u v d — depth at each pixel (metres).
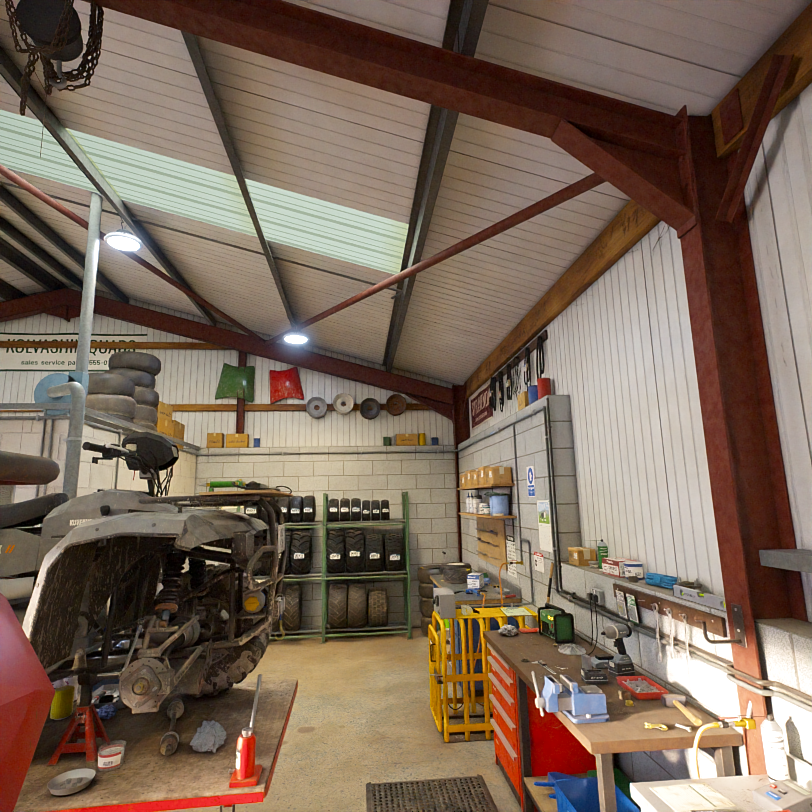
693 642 2.538
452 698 4.722
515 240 4.171
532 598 4.800
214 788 1.950
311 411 8.377
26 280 8.009
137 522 2.022
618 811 2.717
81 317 4.950
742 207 2.460
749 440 2.317
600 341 3.905
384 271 5.300
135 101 3.656
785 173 2.244
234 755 2.198
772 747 1.914
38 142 4.522
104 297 8.221
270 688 2.974
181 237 5.698
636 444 3.411
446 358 7.571
